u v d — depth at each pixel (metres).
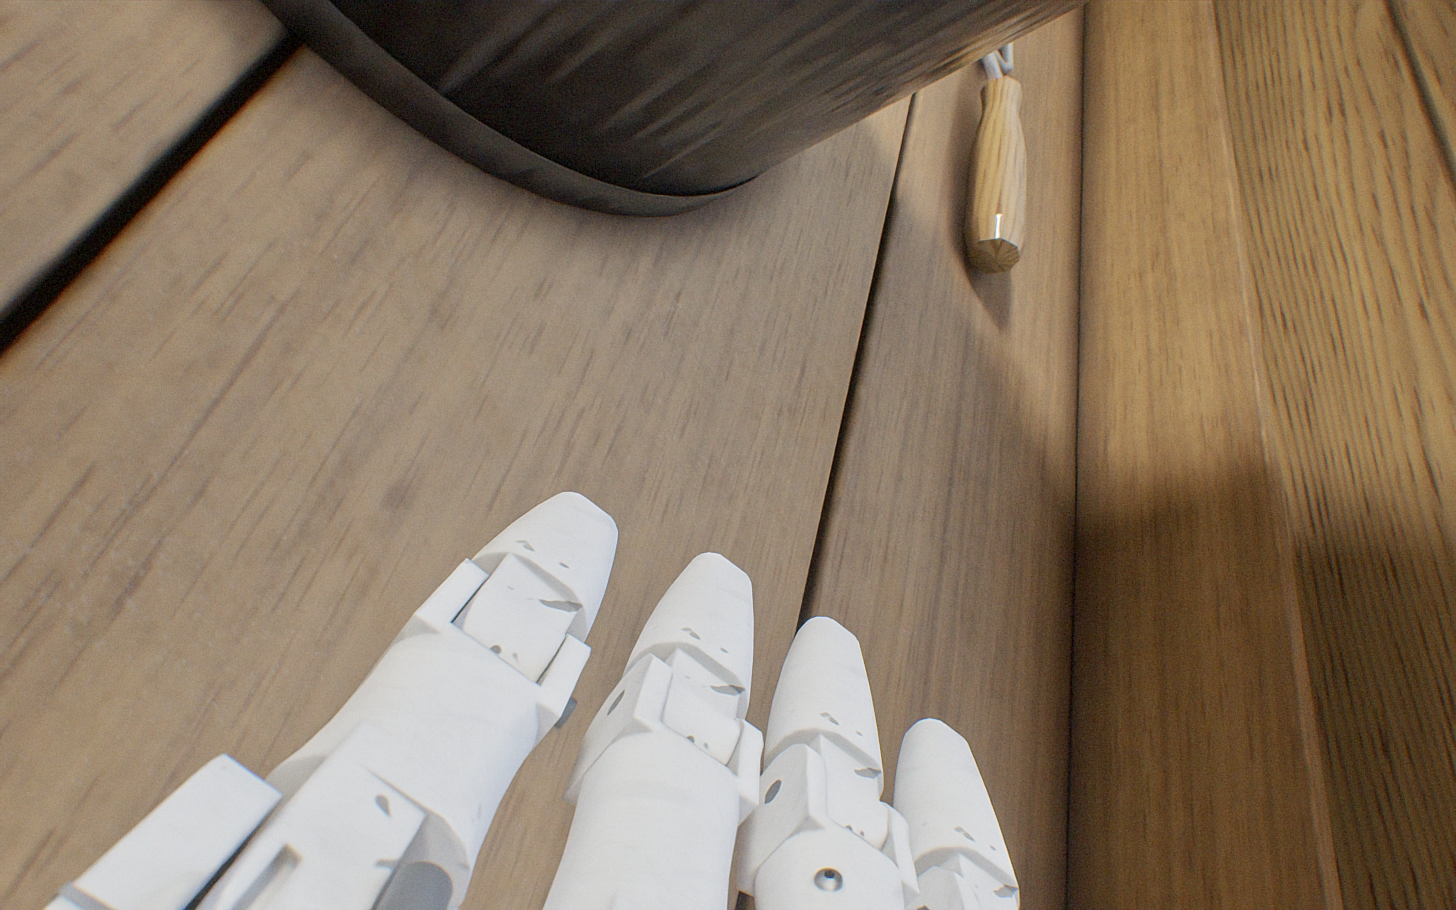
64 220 0.154
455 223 0.216
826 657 0.121
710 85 0.200
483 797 0.060
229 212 0.176
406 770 0.055
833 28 0.186
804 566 0.282
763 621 0.262
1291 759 0.327
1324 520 0.426
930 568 0.339
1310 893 0.301
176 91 0.174
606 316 0.246
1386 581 0.393
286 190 0.186
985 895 0.099
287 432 0.173
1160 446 0.445
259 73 0.209
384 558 0.182
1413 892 0.327
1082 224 0.585
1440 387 0.427
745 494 0.270
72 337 0.151
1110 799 0.361
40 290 0.161
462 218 0.218
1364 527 0.412
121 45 0.168
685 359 0.265
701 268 0.282
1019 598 0.387
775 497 0.280
